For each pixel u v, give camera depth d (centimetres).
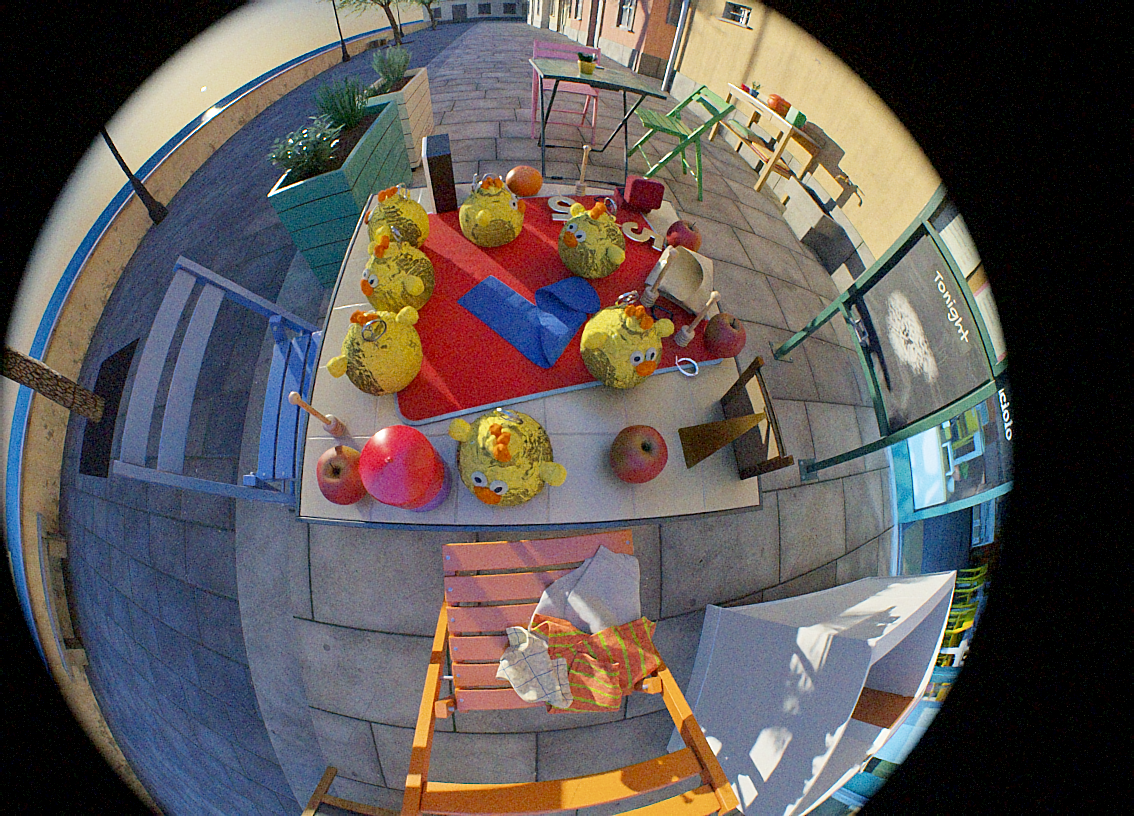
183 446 41.5
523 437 28.3
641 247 45.5
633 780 27.0
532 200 48.1
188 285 40.9
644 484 36.7
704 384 39.9
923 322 33.1
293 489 93.9
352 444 37.9
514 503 31.3
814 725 27.9
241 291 53.9
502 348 40.4
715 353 38.8
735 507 35.9
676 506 36.1
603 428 38.4
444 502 36.3
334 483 31.0
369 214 38.1
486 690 52.3
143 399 33.2
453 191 42.9
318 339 70.3
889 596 45.5
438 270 43.7
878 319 56.9
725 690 68.5
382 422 38.5
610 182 148.3
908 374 46.4
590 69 79.9
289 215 79.7
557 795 26.8
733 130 155.4
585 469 37.2
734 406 34.9
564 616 55.2
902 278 37.3
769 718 44.1
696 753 28.2
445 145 36.3
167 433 38.2
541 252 44.6
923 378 38.7
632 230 45.9
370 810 57.4
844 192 90.6
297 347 69.9
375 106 88.8
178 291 38.7
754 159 173.5
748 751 43.3
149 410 34.5
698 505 36.0
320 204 79.5
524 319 41.2
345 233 95.4
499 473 28.2
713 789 19.9
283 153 61.2
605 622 53.0
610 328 31.7
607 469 37.2
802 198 123.2
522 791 28.2
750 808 25.2
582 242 36.4
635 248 45.4
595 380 39.4
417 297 37.3
